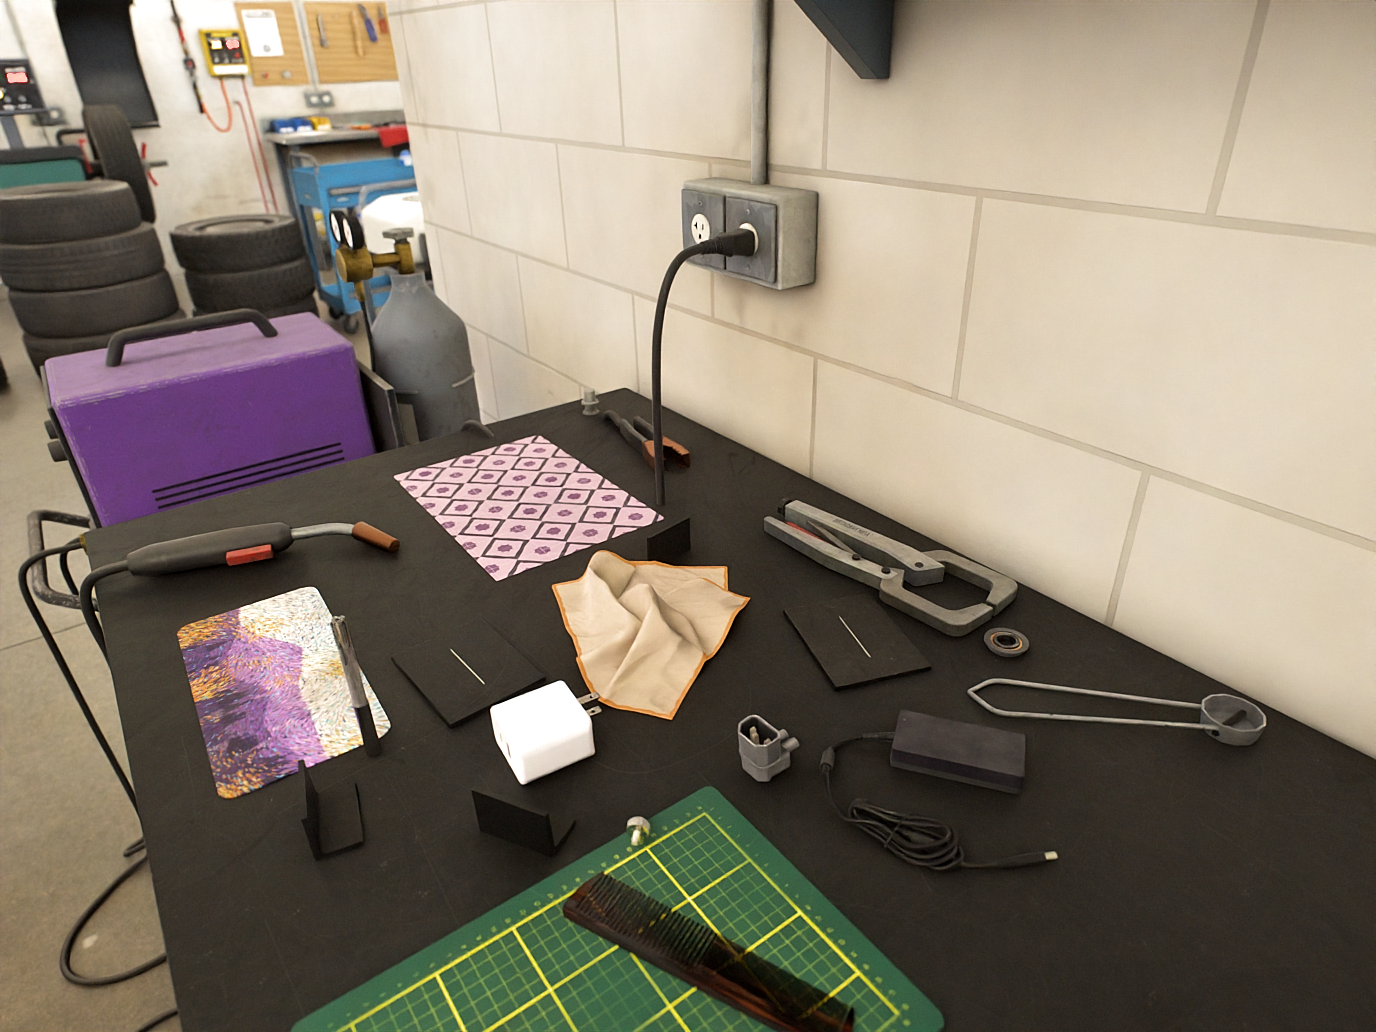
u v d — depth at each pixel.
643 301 1.295
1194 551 0.716
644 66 1.120
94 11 5.256
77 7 5.183
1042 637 0.779
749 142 1.002
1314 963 0.500
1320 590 0.645
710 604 0.812
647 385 1.361
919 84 0.794
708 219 1.009
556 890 0.557
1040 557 0.845
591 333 1.460
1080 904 0.539
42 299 3.959
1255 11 0.569
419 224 3.012
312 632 0.819
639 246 1.258
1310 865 0.558
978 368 0.836
